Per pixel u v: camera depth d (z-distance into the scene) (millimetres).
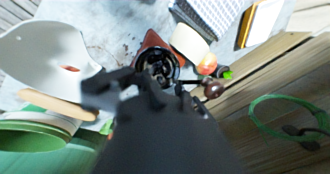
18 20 606
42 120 215
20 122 187
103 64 249
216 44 293
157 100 58
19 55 127
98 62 242
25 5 572
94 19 184
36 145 263
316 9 362
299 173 171
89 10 174
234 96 273
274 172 147
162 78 136
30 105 224
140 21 206
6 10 565
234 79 310
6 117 187
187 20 221
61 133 240
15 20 602
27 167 272
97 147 498
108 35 209
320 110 135
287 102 246
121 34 214
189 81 144
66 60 187
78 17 176
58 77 179
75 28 178
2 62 113
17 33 120
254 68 294
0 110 996
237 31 280
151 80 82
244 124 277
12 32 115
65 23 160
